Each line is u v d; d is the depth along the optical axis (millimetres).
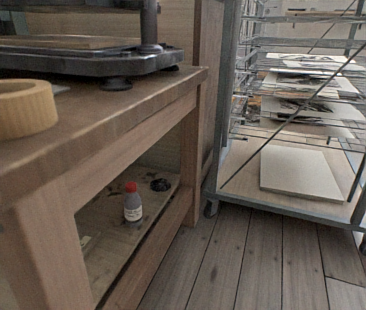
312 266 922
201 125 902
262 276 881
